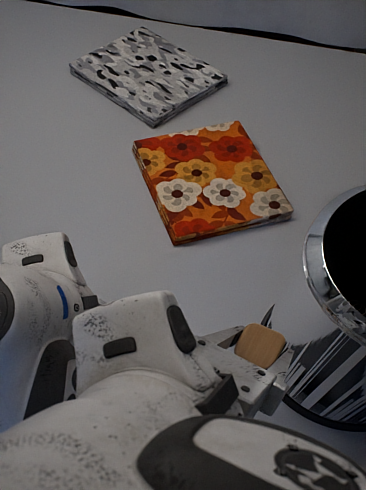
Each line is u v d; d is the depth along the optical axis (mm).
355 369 533
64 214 901
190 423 227
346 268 744
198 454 200
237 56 1140
